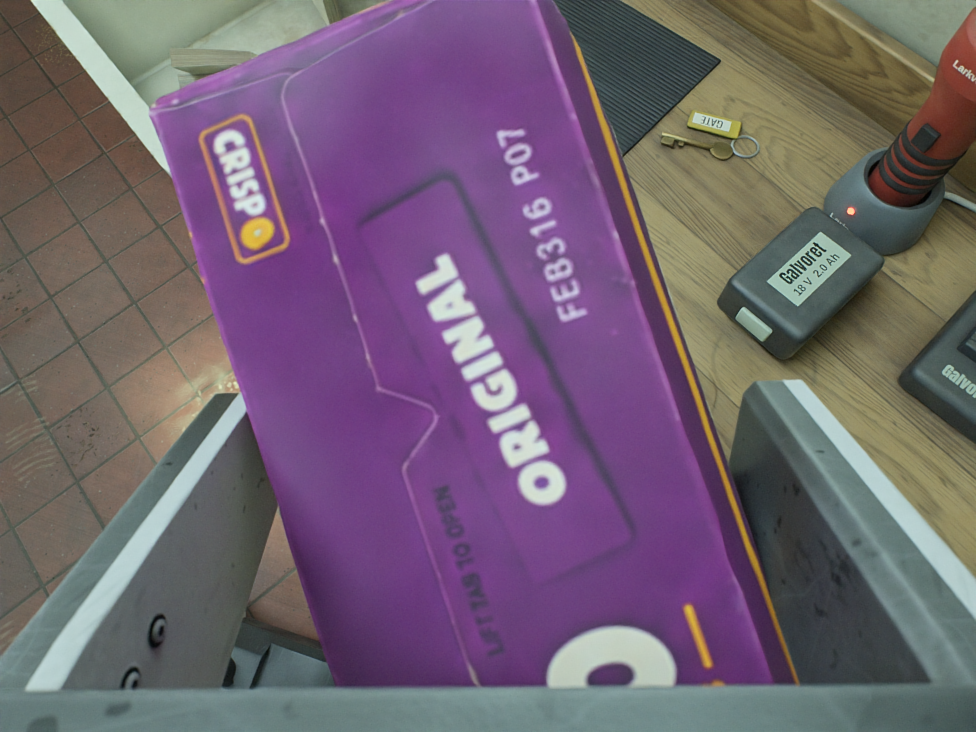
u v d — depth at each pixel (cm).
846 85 64.8
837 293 52.1
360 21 9.8
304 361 9.8
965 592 6.4
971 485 51.7
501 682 9.3
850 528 7.4
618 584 9.0
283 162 9.9
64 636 6.3
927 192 55.3
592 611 9.1
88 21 93.8
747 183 63.1
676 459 8.9
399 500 9.6
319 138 9.7
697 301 58.8
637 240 9.6
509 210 9.3
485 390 9.3
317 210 9.8
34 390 158.5
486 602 9.3
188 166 10.1
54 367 160.5
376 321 9.6
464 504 9.4
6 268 172.0
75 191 179.9
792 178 63.1
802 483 8.4
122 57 100.3
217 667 9.0
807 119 65.5
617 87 67.9
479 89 9.4
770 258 53.5
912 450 53.0
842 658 7.4
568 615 9.1
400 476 9.6
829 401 54.8
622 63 69.0
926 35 57.8
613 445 9.1
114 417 154.8
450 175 9.4
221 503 9.2
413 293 9.5
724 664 8.8
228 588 9.4
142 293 166.9
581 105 9.4
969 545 50.1
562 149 9.2
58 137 187.2
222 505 9.3
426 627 9.5
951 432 53.4
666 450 9.0
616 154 9.7
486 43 9.4
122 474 149.6
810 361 56.2
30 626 6.5
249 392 9.9
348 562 9.7
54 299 167.6
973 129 47.3
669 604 8.9
